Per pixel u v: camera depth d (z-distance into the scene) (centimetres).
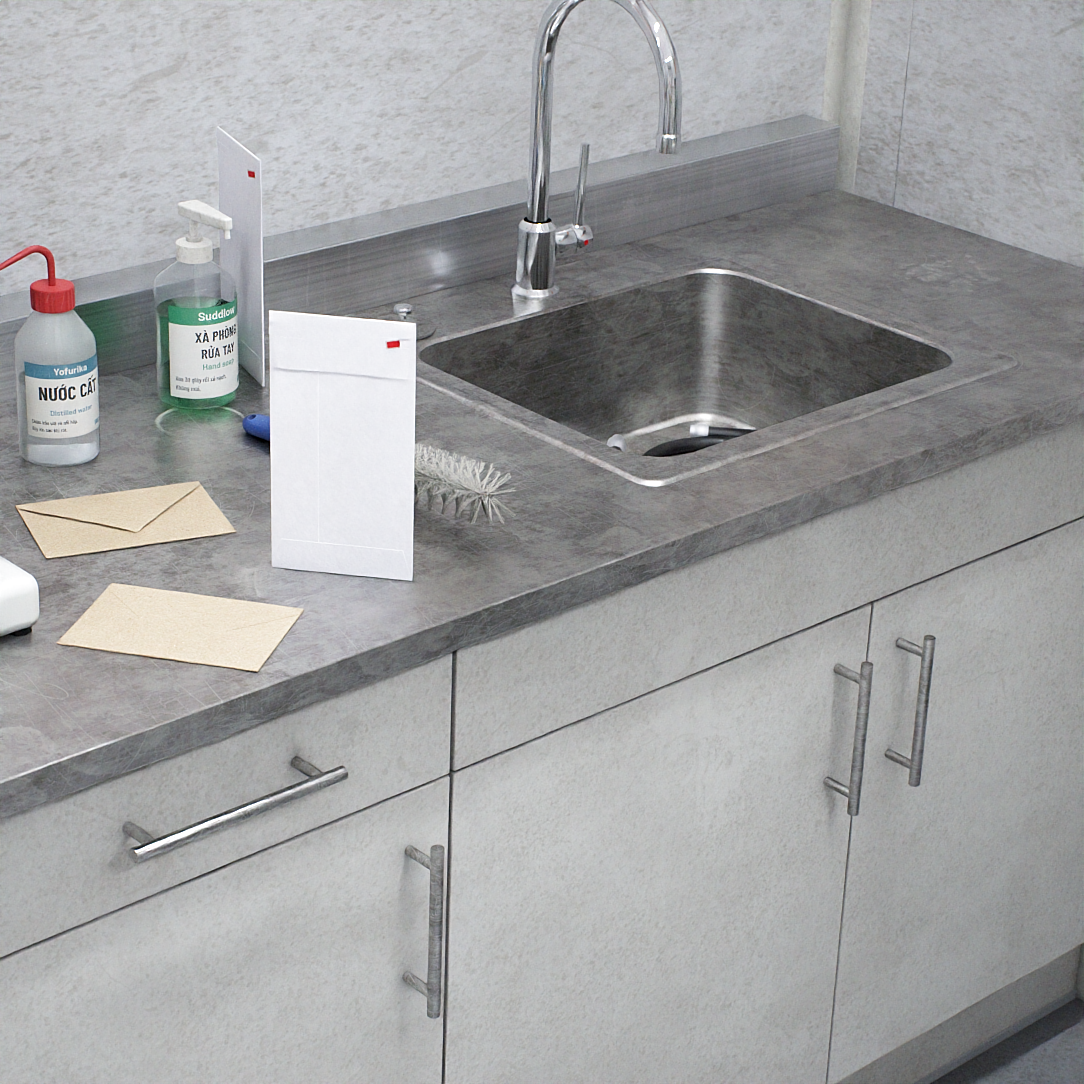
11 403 251.2
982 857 289.7
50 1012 203.2
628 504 235.2
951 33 314.7
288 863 215.4
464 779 226.7
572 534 228.9
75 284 258.7
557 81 296.0
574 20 294.6
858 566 255.6
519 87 292.4
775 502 236.9
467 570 221.4
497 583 219.4
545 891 239.6
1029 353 274.4
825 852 268.5
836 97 329.3
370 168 281.6
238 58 265.0
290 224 276.7
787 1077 277.8
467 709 223.9
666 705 242.4
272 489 217.4
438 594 217.0
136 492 232.8
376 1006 229.0
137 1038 210.5
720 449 247.1
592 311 285.2
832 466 245.0
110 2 252.7
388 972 228.5
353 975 225.6
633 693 238.5
